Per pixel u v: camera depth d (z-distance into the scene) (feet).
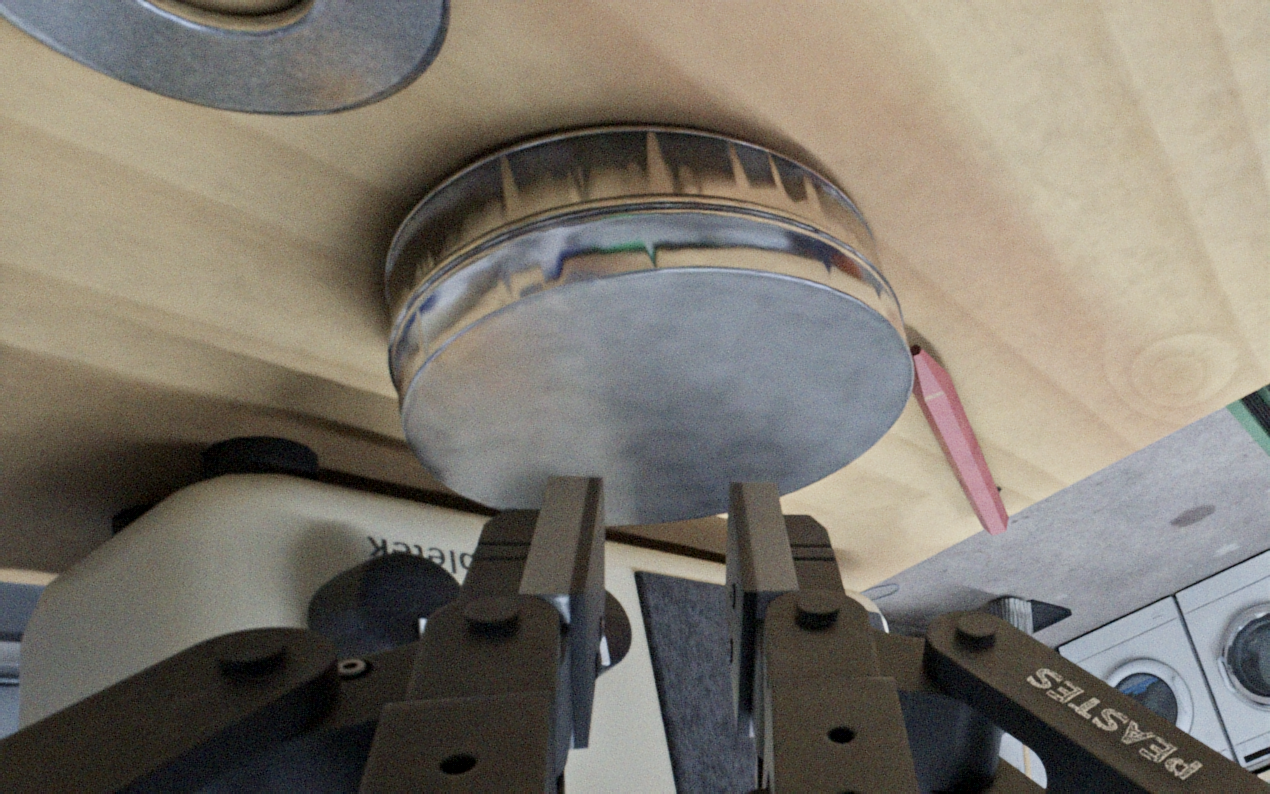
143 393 0.689
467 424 0.652
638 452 0.754
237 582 0.678
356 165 0.587
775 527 0.445
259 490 0.717
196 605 0.665
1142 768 0.334
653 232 0.593
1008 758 12.195
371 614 0.685
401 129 0.576
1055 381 1.142
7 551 0.788
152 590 0.672
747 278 0.617
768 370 0.715
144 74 0.486
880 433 0.859
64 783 0.239
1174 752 0.346
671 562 1.069
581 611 0.367
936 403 1.004
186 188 0.564
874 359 0.750
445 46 0.541
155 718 0.263
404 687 0.318
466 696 0.296
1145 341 1.130
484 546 0.404
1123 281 0.997
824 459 0.866
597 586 0.433
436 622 0.326
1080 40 0.693
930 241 0.835
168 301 0.628
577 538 0.400
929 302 0.915
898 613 10.796
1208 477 10.255
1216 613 13.972
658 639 0.982
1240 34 0.741
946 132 0.728
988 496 1.283
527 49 0.559
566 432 0.698
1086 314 1.031
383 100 0.557
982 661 0.373
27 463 0.711
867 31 0.626
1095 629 14.767
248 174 0.569
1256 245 1.023
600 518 0.446
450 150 0.600
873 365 0.757
